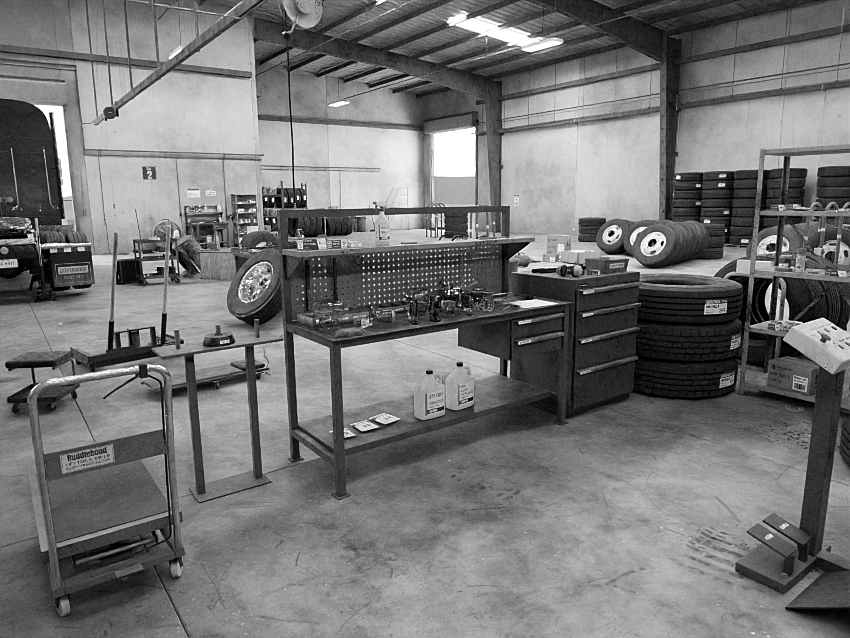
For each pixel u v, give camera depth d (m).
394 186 32.808
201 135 20.723
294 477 3.404
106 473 2.787
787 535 2.467
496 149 28.578
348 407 4.561
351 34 23.057
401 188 33.094
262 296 7.396
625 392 4.585
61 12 17.819
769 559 2.487
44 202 12.603
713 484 3.252
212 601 2.340
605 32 18.557
